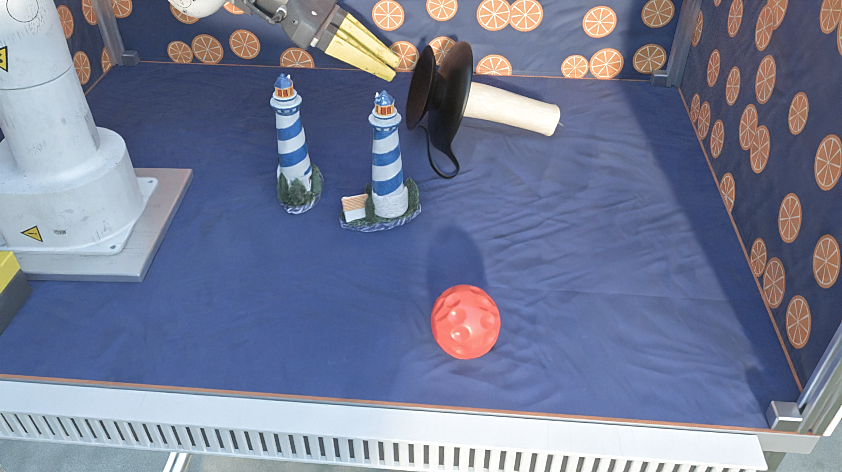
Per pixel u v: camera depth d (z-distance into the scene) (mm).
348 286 689
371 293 681
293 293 681
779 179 658
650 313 659
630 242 738
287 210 775
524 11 967
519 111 858
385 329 645
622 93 986
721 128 820
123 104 967
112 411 580
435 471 582
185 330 645
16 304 659
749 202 726
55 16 618
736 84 780
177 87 1005
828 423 545
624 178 828
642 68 1006
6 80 609
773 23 690
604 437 559
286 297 677
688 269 706
